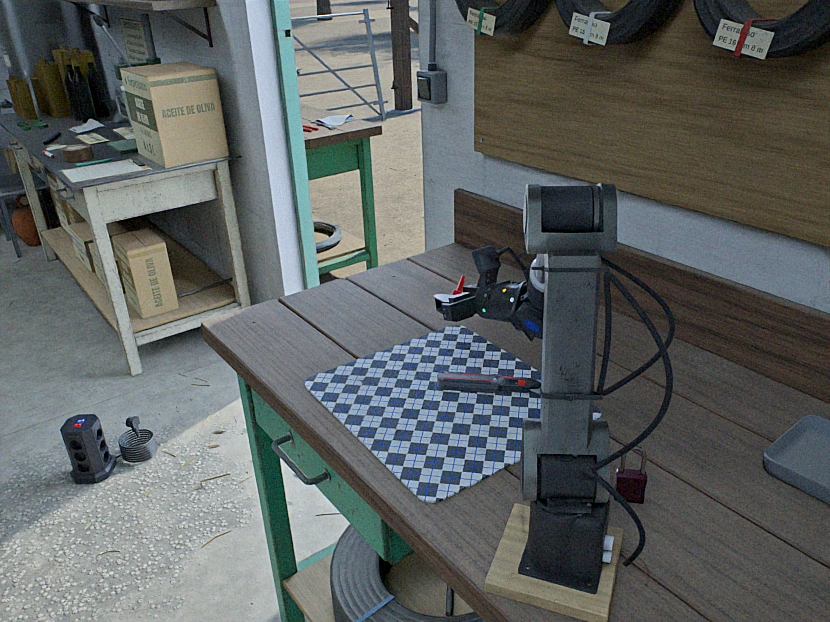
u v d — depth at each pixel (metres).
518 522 0.875
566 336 0.709
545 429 0.742
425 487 0.959
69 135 3.270
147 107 2.630
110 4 2.883
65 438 2.264
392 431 1.075
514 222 1.573
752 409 1.100
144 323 2.954
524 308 0.952
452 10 1.592
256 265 3.106
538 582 0.791
